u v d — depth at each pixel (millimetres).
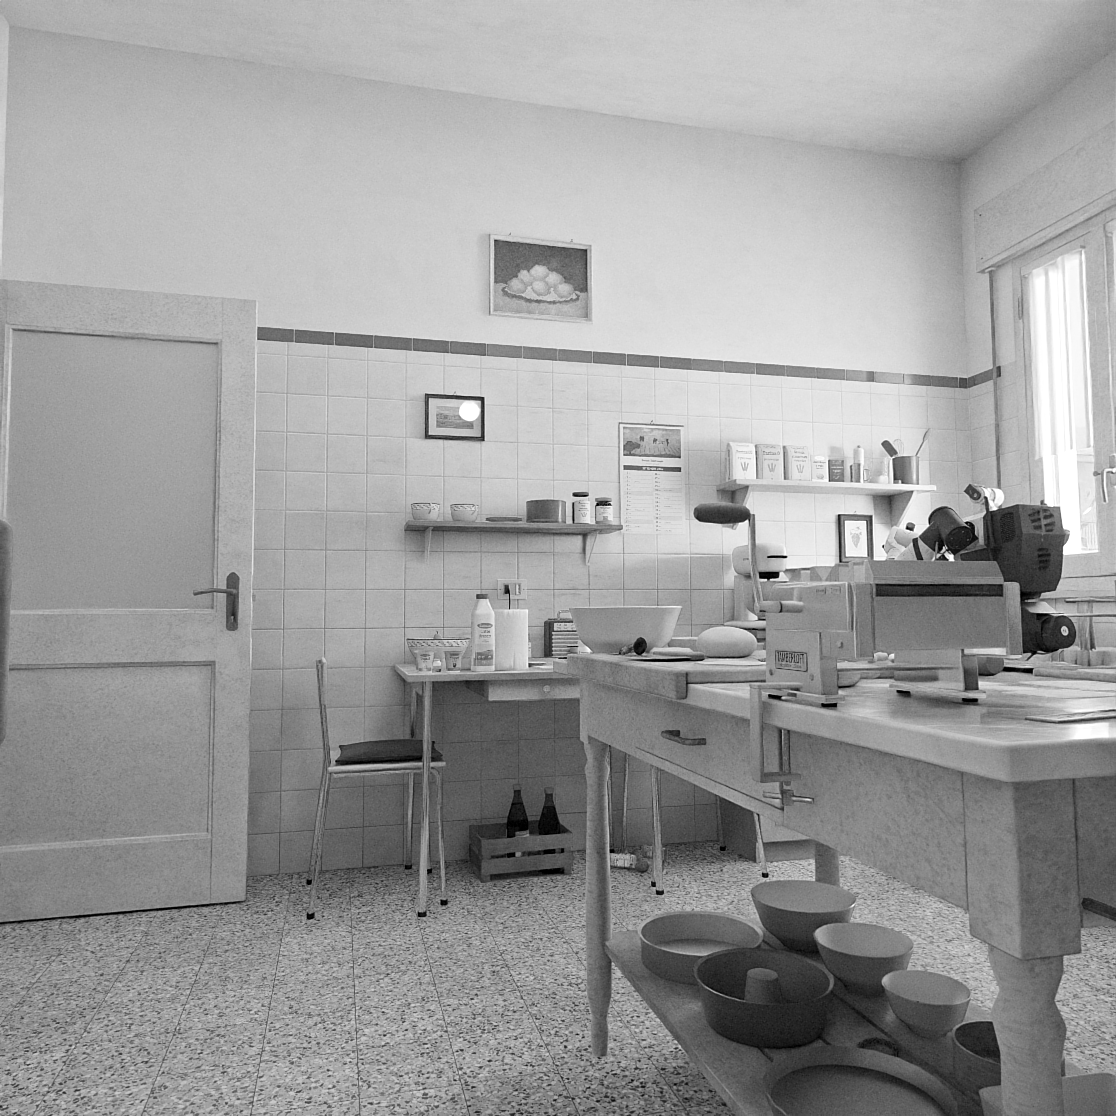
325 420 3372
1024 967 704
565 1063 1836
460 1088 1743
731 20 3182
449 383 3505
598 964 1866
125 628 2859
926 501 4028
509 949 2467
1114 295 3358
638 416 3700
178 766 2874
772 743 1080
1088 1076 1212
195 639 2910
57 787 2782
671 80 3531
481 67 3439
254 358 3021
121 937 2592
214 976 2301
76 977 2306
